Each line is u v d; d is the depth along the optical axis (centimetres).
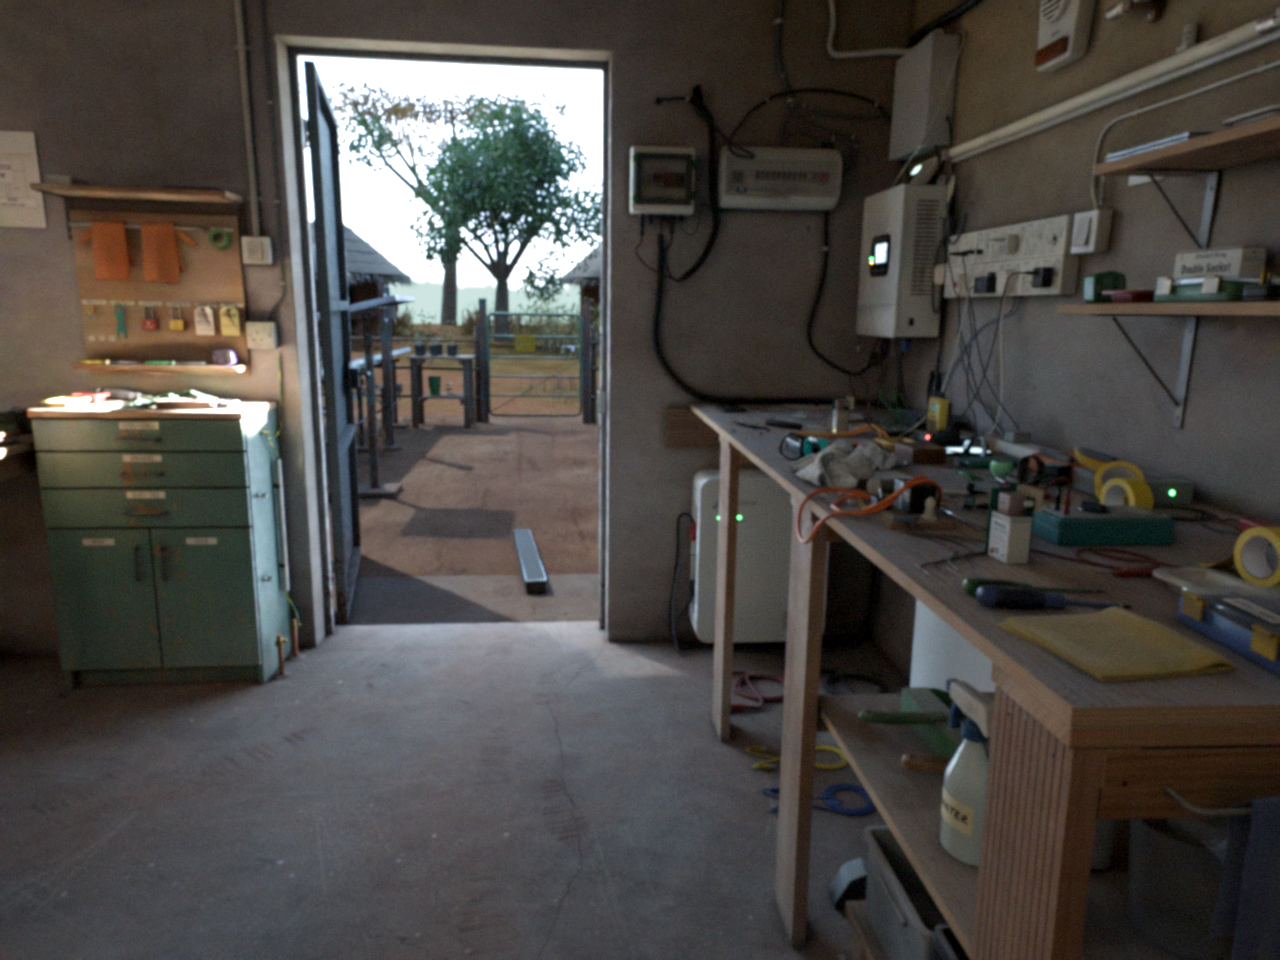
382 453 714.2
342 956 167.7
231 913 179.2
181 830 206.7
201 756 240.1
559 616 350.6
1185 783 77.3
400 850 199.7
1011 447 205.8
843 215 301.4
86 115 274.9
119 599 273.5
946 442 218.2
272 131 279.4
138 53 272.8
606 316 313.6
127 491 267.3
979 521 140.7
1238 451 150.6
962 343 253.4
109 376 290.7
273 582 293.1
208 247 283.4
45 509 266.3
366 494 556.0
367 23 276.7
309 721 260.2
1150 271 172.8
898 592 302.6
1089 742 75.5
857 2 288.5
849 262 304.8
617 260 297.6
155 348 288.1
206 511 270.6
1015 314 223.8
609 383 305.6
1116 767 76.4
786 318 306.7
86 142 276.4
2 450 250.1
